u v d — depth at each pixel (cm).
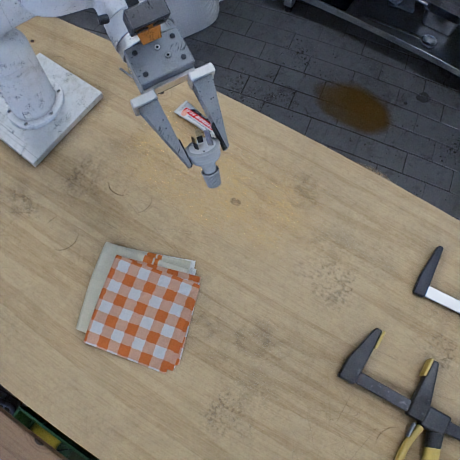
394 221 86.1
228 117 93.6
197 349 78.3
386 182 88.8
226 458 72.2
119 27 50.0
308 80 193.2
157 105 51.8
